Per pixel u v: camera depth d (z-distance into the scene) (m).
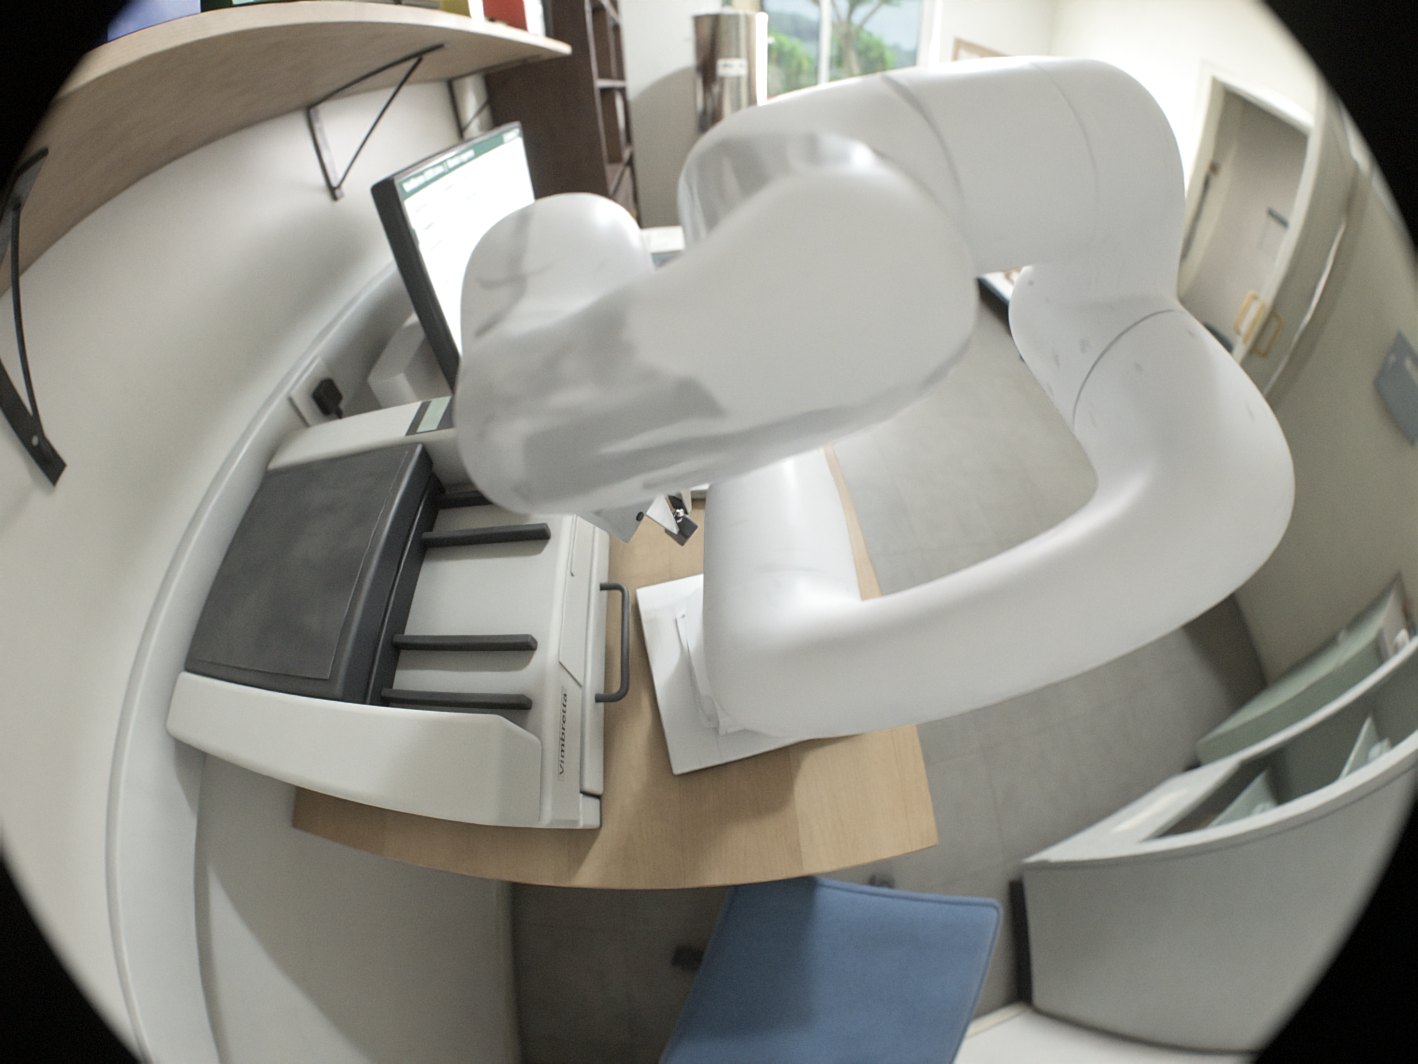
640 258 0.142
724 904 0.532
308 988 0.230
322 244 0.461
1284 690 0.531
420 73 0.469
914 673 0.132
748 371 0.096
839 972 0.439
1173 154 0.058
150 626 0.212
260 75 0.128
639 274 0.140
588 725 0.366
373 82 0.381
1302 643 0.680
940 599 0.130
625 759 0.413
